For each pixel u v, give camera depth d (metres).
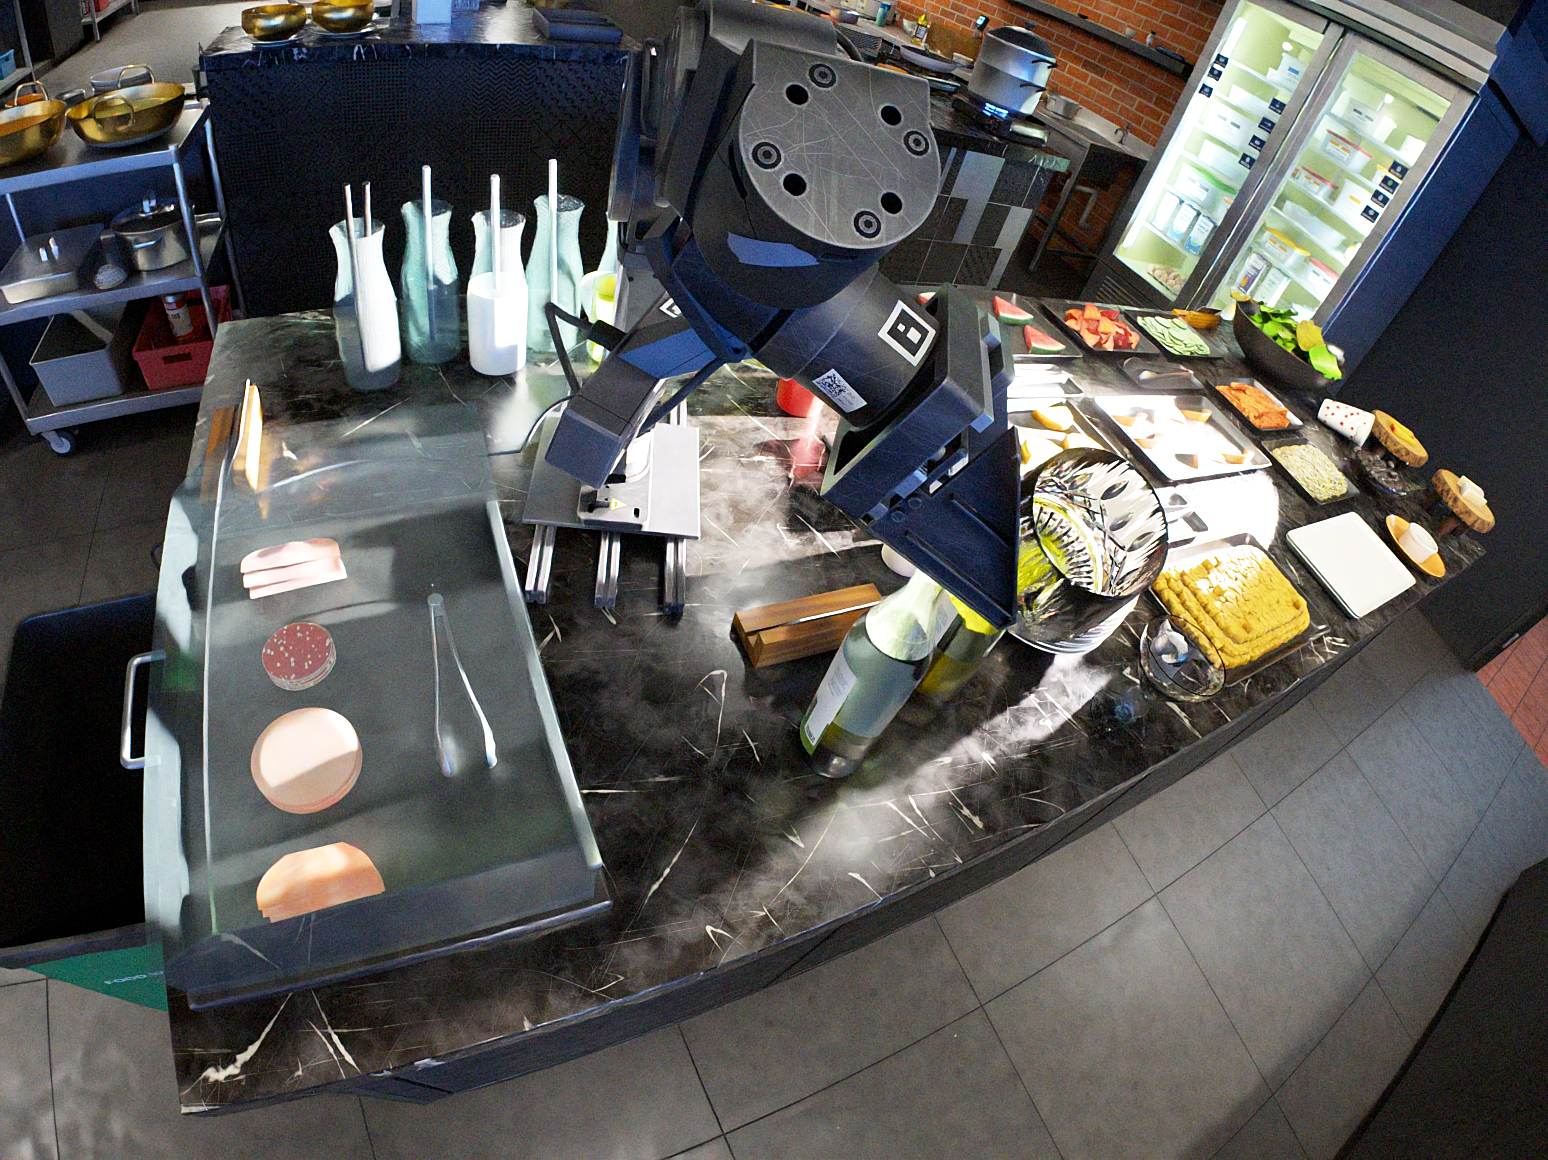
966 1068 1.296
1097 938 1.541
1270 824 1.872
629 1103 1.133
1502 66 1.495
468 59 1.822
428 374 0.889
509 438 0.845
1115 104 3.865
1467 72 1.570
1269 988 1.523
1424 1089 1.214
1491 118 1.850
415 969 0.467
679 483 0.823
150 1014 0.971
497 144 2.075
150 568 1.543
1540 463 2.306
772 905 0.569
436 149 1.998
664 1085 1.168
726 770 0.639
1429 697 2.505
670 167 0.227
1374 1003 1.535
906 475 0.271
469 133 2.006
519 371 0.933
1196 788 1.899
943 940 1.472
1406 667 2.593
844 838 0.622
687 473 0.837
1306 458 1.350
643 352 0.297
